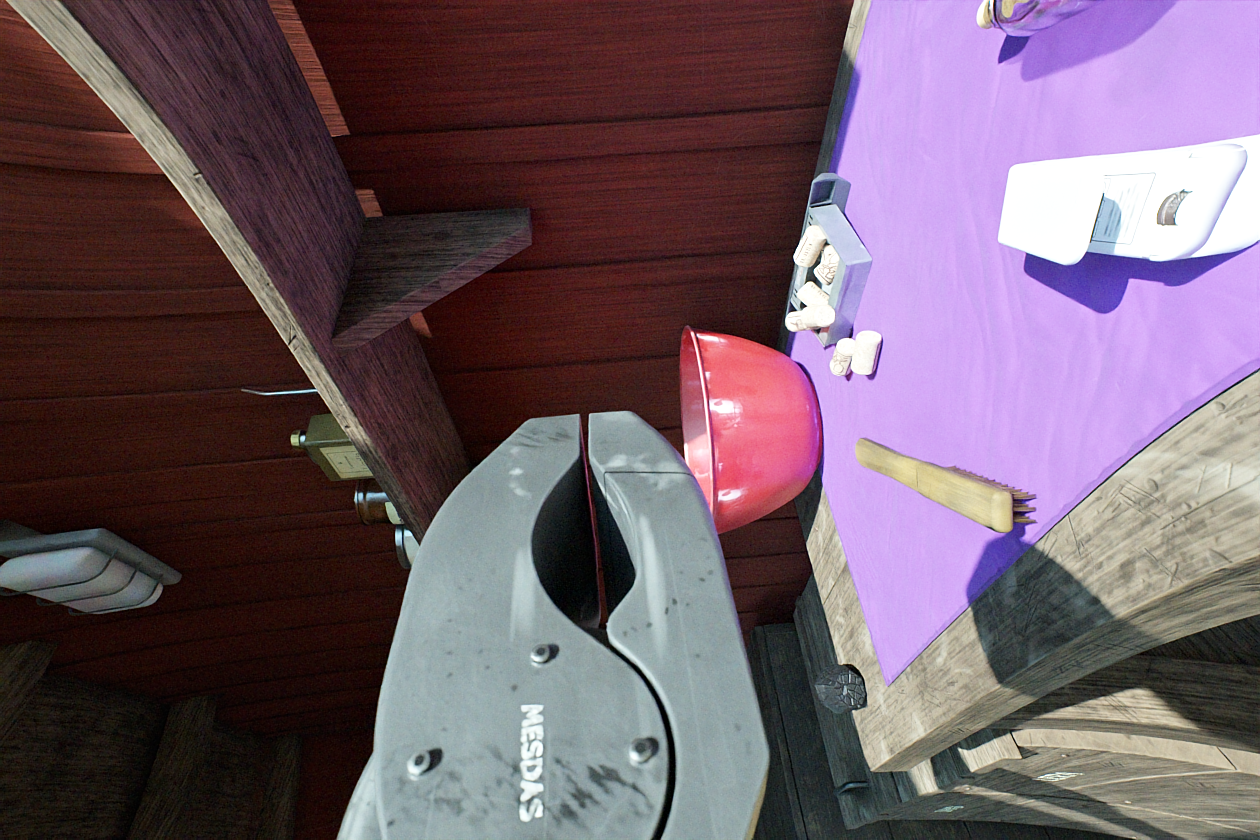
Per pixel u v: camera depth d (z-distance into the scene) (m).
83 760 1.865
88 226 0.793
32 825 1.762
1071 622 0.385
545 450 0.165
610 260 0.878
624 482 0.149
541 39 0.654
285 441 1.138
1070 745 0.817
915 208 0.519
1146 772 0.899
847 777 1.397
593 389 1.091
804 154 0.777
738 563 1.681
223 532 1.348
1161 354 0.308
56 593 1.215
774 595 1.897
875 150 0.585
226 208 0.503
